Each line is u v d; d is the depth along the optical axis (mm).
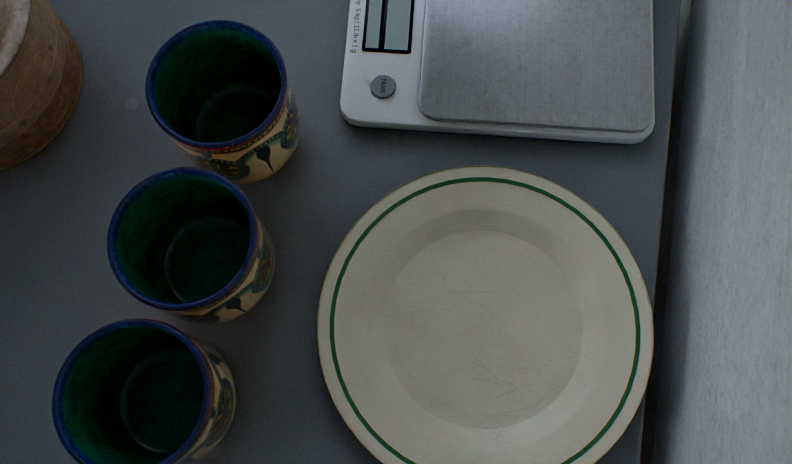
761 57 454
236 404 496
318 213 530
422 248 520
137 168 538
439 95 532
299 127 519
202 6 572
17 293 514
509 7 551
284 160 514
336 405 477
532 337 506
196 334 508
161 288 497
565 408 489
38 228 526
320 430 492
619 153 544
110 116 548
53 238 524
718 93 526
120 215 436
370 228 510
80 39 563
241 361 503
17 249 521
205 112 535
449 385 497
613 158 543
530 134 535
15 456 486
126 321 418
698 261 507
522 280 516
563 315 510
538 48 542
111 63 559
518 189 519
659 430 521
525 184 519
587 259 510
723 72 523
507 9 550
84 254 521
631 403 480
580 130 533
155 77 462
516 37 544
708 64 554
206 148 447
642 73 538
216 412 429
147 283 470
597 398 486
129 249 454
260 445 490
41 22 488
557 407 491
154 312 511
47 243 523
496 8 550
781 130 413
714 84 536
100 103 550
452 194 519
